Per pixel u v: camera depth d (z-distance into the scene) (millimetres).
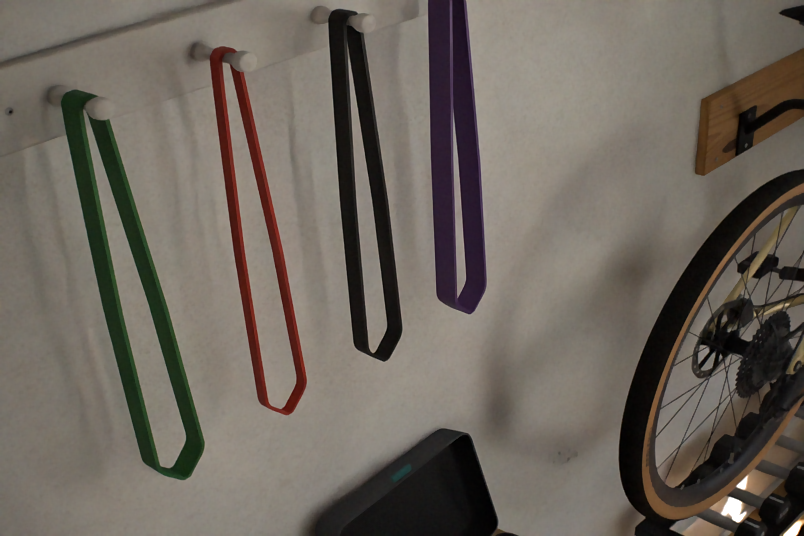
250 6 1127
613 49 1681
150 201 1155
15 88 972
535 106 1589
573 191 1750
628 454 1589
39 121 1002
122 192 1047
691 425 2495
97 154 1085
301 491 1532
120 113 1063
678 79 1860
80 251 1114
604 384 2089
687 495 1815
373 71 1322
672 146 1932
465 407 1759
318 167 1316
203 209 1212
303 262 1360
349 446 1573
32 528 1203
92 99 960
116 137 1093
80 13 1011
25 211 1050
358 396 1544
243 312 1317
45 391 1148
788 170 2353
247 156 1229
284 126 1252
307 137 1284
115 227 1134
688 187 2036
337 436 1544
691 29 1830
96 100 957
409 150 1424
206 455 1364
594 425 2126
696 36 1851
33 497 1188
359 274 1338
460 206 1549
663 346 1517
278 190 1283
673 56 1820
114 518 1289
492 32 1455
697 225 2124
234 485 1424
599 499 2279
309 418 1484
